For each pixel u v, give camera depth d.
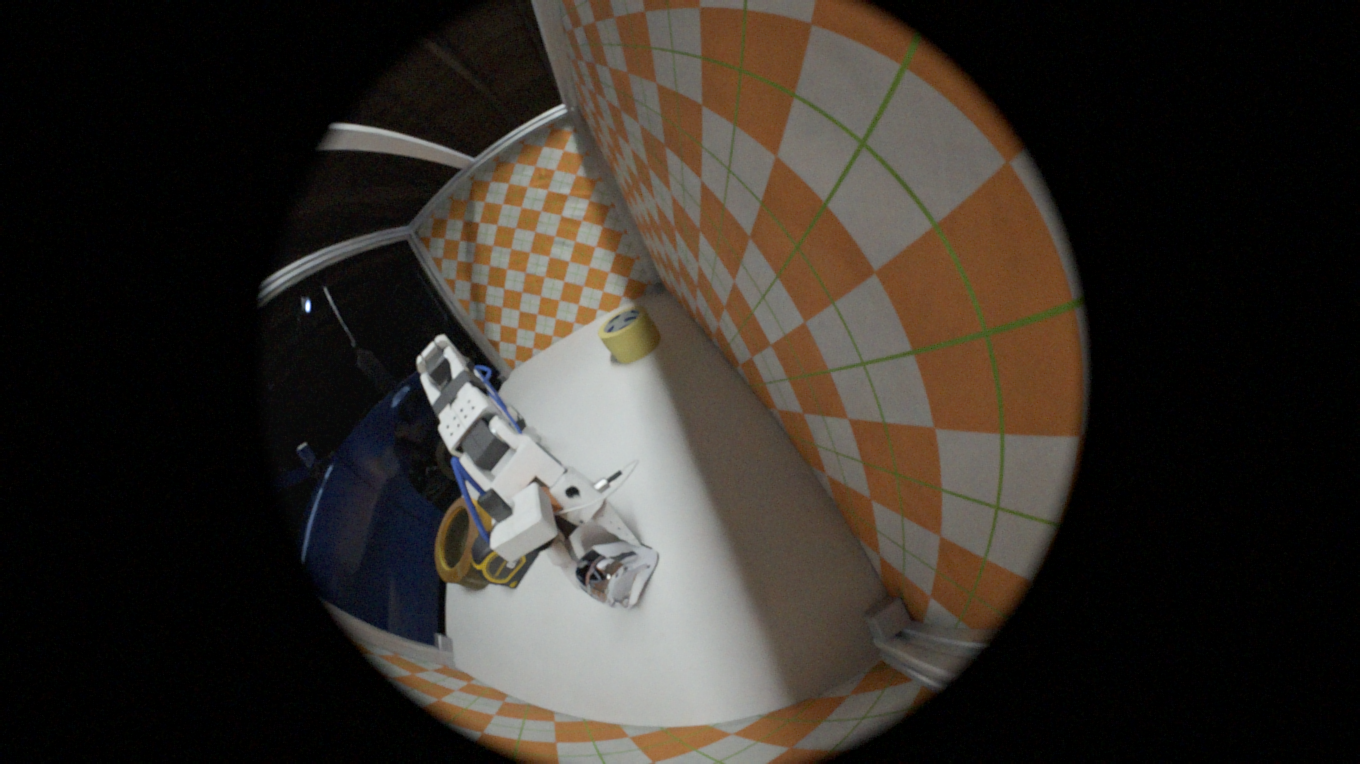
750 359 0.253
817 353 0.122
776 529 0.173
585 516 0.157
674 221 0.254
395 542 0.344
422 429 0.979
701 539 0.192
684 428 0.301
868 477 0.104
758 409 0.278
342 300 0.842
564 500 0.153
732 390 0.317
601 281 0.670
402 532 0.410
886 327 0.064
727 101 0.061
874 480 0.098
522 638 0.124
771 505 0.191
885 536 0.090
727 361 0.362
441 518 0.676
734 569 0.159
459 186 0.357
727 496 0.216
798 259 0.098
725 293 0.228
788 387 0.185
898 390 0.067
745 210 0.115
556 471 0.159
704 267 0.247
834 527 0.149
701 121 0.087
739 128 0.070
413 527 0.484
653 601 0.155
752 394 0.299
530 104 1.162
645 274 0.693
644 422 0.335
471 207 0.414
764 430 0.255
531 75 0.760
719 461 0.249
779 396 0.214
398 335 2.618
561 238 0.564
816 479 0.190
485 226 0.464
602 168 0.464
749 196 0.103
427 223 0.372
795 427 0.204
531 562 0.209
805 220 0.078
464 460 0.129
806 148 0.051
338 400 1.982
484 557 0.160
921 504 0.058
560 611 0.157
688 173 0.146
